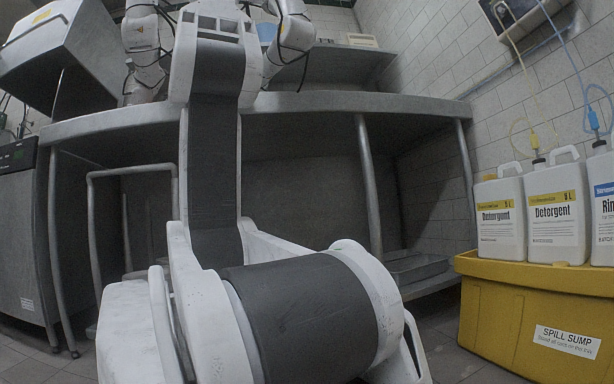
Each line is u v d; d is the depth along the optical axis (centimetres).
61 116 124.4
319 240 136.7
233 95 50.5
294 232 135.9
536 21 36.1
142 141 86.8
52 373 41.4
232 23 53.6
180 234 46.3
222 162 50.6
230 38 51.7
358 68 140.4
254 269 20.9
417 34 105.2
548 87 42.5
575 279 21.3
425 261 97.4
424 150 119.1
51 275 63.1
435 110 78.4
